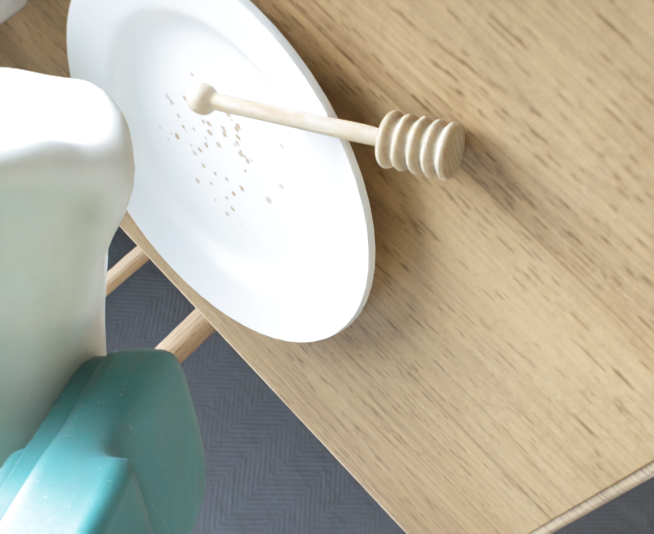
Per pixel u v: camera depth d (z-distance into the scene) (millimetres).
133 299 1171
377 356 455
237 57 394
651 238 308
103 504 102
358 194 368
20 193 107
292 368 518
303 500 1108
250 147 422
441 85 335
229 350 1174
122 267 771
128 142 122
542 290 355
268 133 407
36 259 114
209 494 1081
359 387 481
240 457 1112
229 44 390
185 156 464
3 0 463
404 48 338
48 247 115
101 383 122
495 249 360
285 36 378
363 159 385
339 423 515
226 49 396
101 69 457
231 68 401
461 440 444
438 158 326
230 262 480
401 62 342
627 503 1225
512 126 323
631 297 327
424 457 474
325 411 519
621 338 340
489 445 430
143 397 122
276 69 366
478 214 357
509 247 355
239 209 455
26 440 126
